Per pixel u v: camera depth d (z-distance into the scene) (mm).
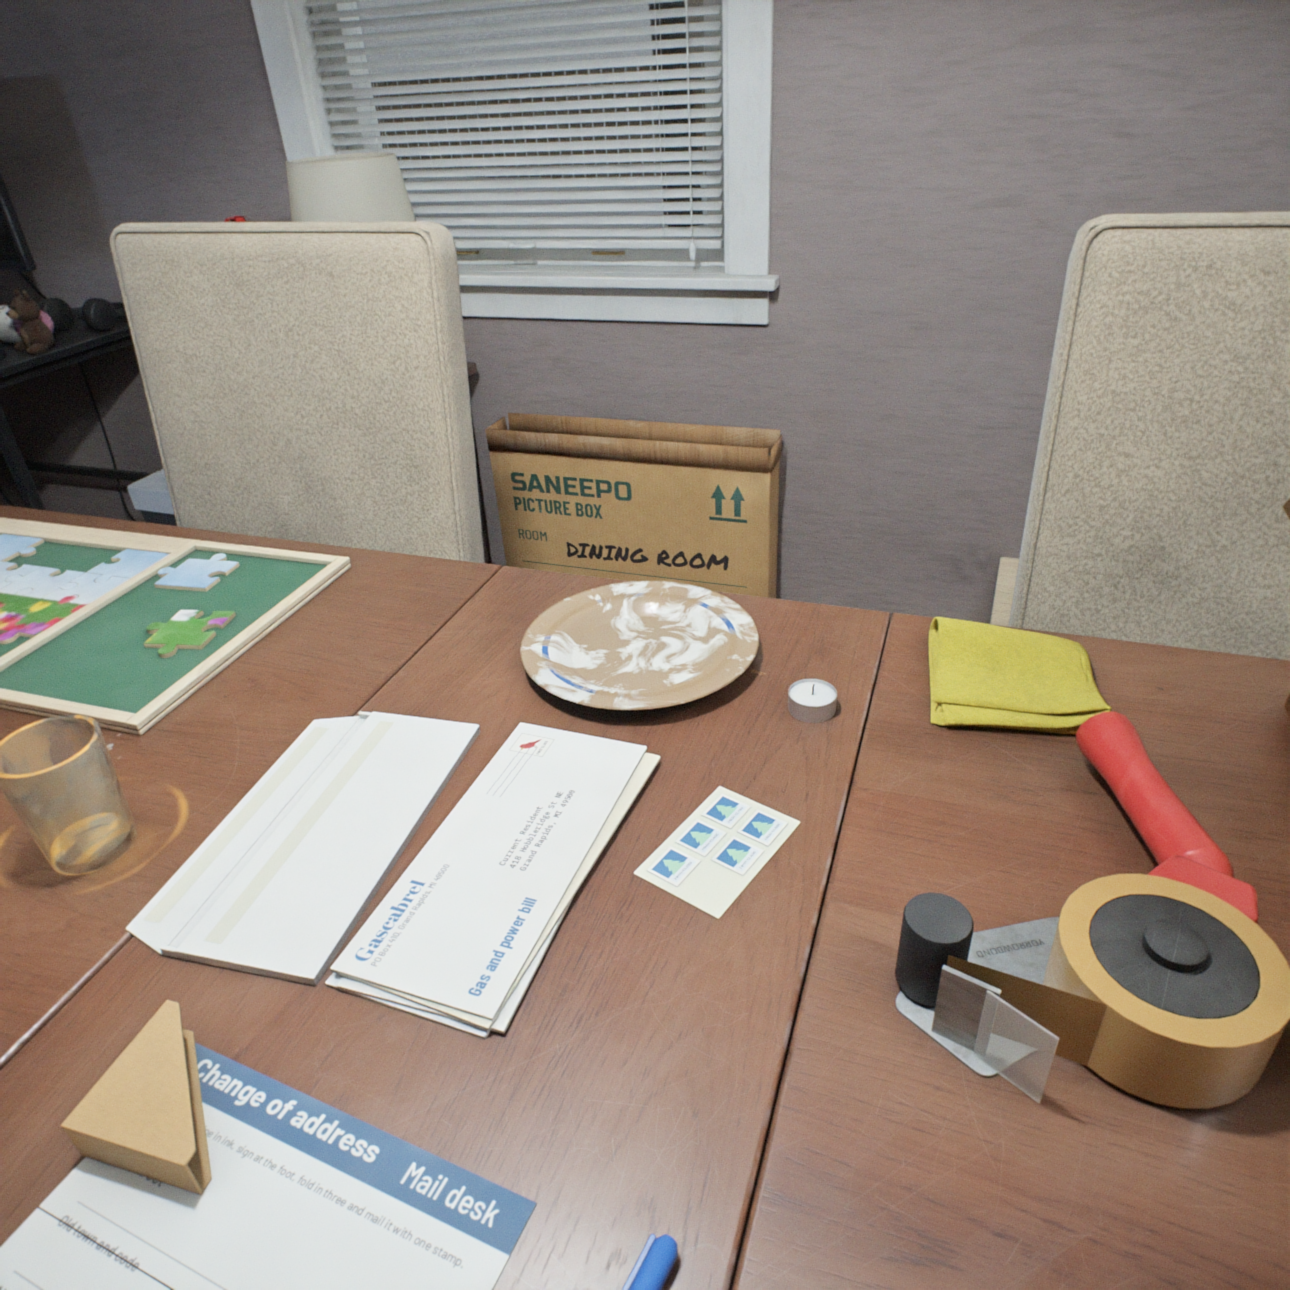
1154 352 792
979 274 1648
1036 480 876
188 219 2131
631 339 1926
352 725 741
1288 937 522
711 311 1827
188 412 1158
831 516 1983
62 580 970
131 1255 411
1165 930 456
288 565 983
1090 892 491
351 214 1709
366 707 764
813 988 510
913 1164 427
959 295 1677
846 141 1610
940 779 650
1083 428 833
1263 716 691
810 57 1563
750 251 1741
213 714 766
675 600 858
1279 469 798
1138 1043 429
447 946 537
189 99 1976
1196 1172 417
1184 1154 424
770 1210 413
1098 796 627
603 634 834
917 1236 401
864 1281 387
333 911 568
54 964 553
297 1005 520
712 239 1786
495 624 868
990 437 1788
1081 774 647
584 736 699
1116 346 799
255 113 1943
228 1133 457
